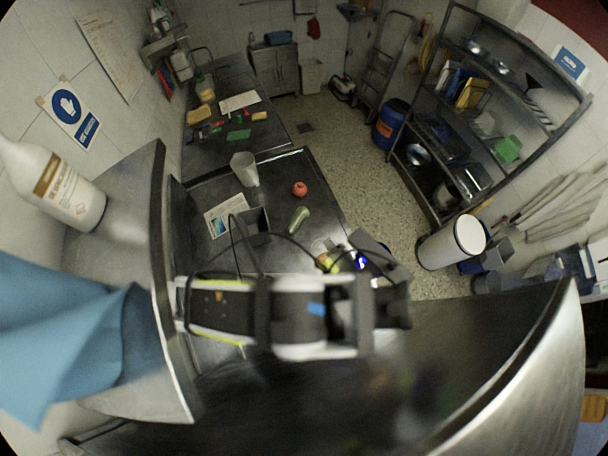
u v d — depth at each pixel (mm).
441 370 138
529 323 98
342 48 2104
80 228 168
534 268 757
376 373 205
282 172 894
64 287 89
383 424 102
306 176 883
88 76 223
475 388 84
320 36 1833
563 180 503
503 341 109
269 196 846
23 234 91
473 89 793
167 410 110
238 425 154
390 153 1854
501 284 1234
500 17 297
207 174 899
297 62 1927
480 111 944
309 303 165
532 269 771
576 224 435
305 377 283
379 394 153
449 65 809
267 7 1309
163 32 489
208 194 860
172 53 855
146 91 590
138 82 504
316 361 356
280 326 148
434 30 895
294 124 2241
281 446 107
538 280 658
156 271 178
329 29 1777
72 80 168
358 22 1587
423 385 131
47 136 137
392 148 1785
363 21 1510
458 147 1269
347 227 776
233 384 325
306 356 147
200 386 334
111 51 286
